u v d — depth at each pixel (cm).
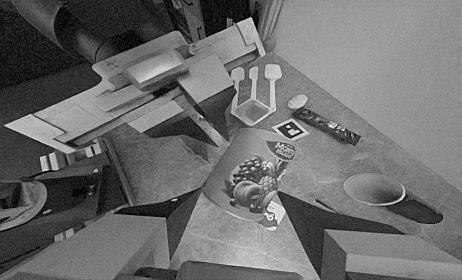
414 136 28.2
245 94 39.1
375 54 25.4
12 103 156.1
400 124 28.9
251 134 11.3
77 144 8.0
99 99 6.6
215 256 25.2
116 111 7.8
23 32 131.2
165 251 6.1
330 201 27.9
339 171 30.0
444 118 23.3
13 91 163.2
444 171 27.7
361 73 29.0
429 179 28.7
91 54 5.9
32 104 154.3
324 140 32.9
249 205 9.2
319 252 5.6
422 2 18.4
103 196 25.4
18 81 166.3
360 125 34.0
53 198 19.8
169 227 6.5
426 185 28.3
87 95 7.0
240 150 11.0
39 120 6.6
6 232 106.1
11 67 151.4
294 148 11.0
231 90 9.3
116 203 25.2
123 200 25.3
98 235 5.2
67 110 6.9
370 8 22.5
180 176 31.0
